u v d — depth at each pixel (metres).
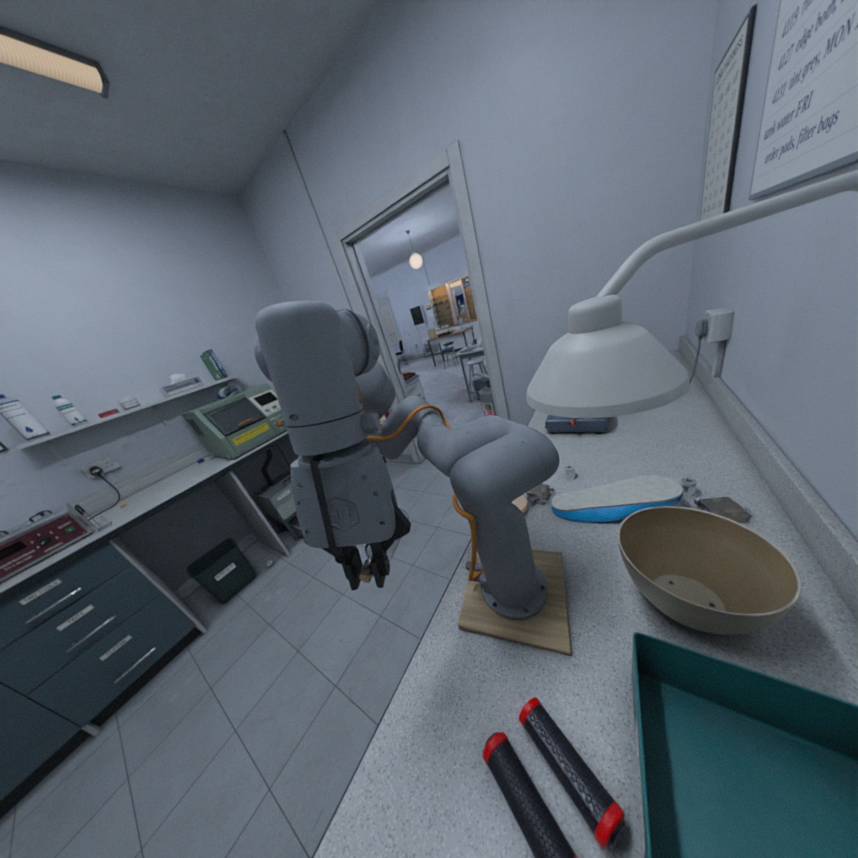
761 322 0.628
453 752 0.358
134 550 1.834
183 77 1.337
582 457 0.821
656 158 1.096
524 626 0.457
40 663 1.194
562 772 0.300
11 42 1.006
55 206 1.582
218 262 2.232
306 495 0.267
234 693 1.320
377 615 1.463
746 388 0.702
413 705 0.414
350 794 0.352
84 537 1.374
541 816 0.277
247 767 1.059
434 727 0.385
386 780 0.354
